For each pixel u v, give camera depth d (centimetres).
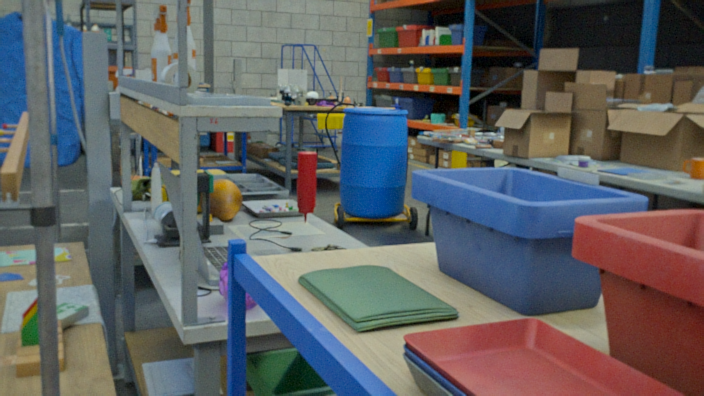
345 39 1091.5
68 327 166.2
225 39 1018.2
